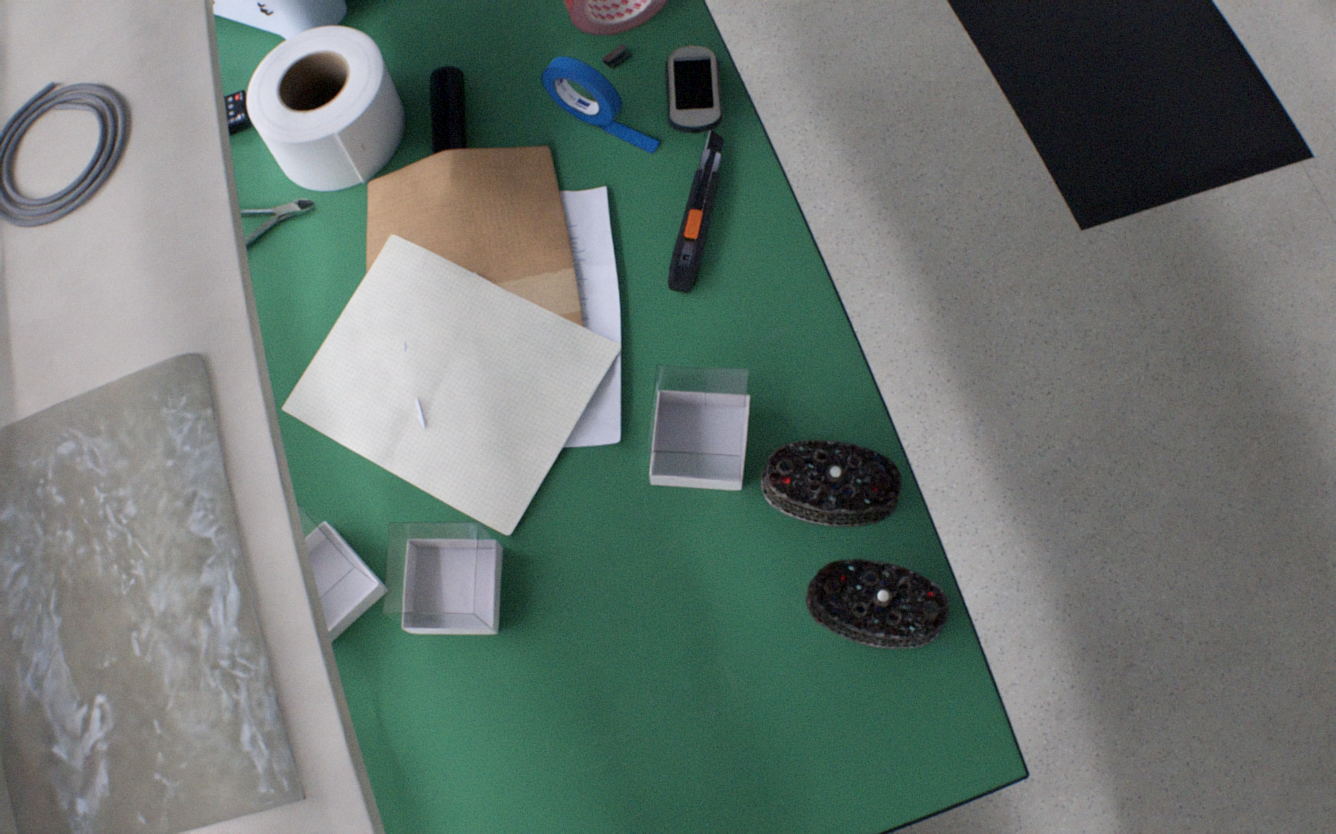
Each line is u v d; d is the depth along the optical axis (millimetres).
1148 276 1961
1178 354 1912
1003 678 1751
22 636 608
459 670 1043
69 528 628
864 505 1036
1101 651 1756
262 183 1220
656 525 1081
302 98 1195
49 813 573
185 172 704
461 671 1043
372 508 1095
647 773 1008
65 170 712
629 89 1236
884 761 1003
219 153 707
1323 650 1732
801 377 1121
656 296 1154
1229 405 1878
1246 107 2065
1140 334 1926
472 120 1232
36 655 604
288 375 1143
